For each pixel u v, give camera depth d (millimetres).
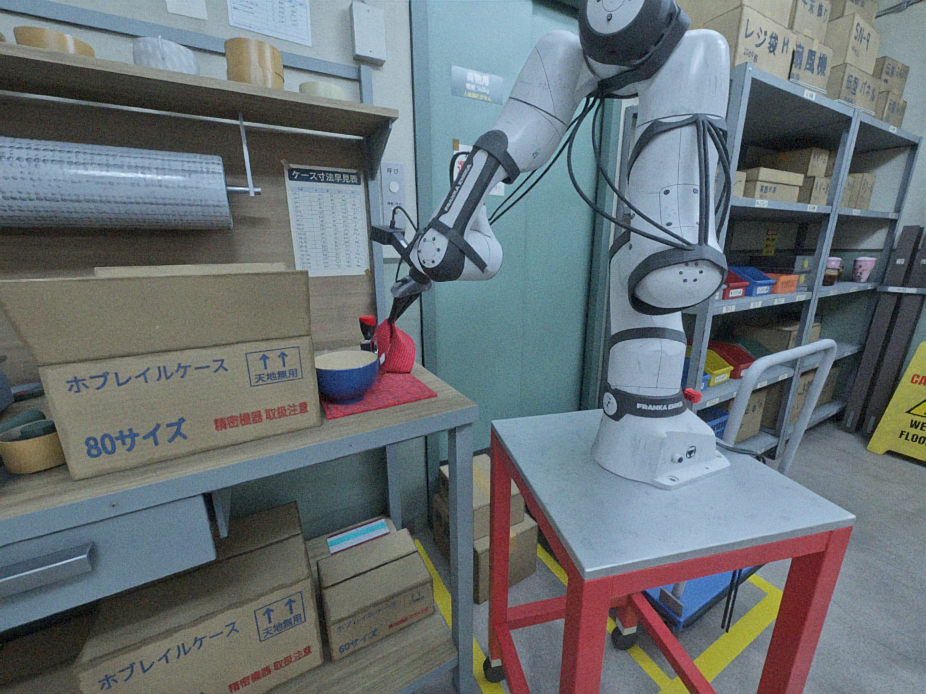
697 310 1365
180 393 537
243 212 961
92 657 641
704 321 1345
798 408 2083
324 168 1027
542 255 1550
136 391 511
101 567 490
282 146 971
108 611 723
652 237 461
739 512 523
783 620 584
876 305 2191
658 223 490
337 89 869
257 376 583
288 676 829
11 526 433
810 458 1965
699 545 466
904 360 2076
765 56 1283
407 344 915
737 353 1826
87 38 777
